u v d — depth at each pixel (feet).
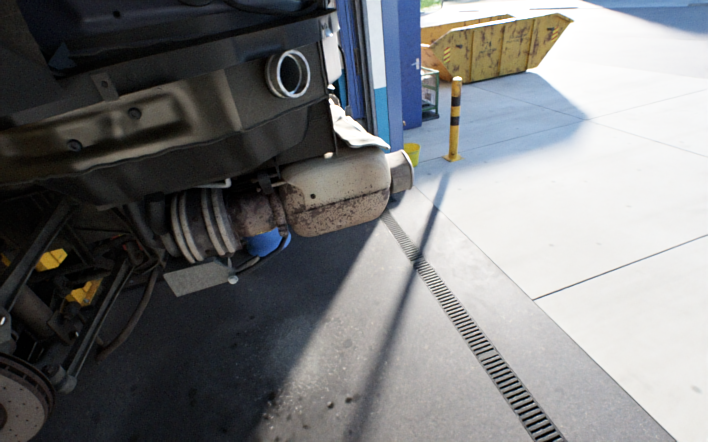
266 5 1.311
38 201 2.545
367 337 7.049
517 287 7.574
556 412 5.295
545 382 5.718
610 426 5.011
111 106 1.446
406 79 15.669
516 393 5.644
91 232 2.826
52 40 0.974
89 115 1.453
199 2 1.106
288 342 7.225
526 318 6.854
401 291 8.000
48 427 6.292
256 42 1.195
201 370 6.924
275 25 1.244
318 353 6.889
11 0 0.814
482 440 5.128
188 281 2.392
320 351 6.923
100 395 6.736
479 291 7.645
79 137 1.499
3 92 0.844
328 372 6.495
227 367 6.902
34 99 0.874
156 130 1.574
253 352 7.130
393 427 5.483
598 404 5.294
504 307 7.169
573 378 5.699
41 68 0.863
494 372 6.053
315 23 1.372
